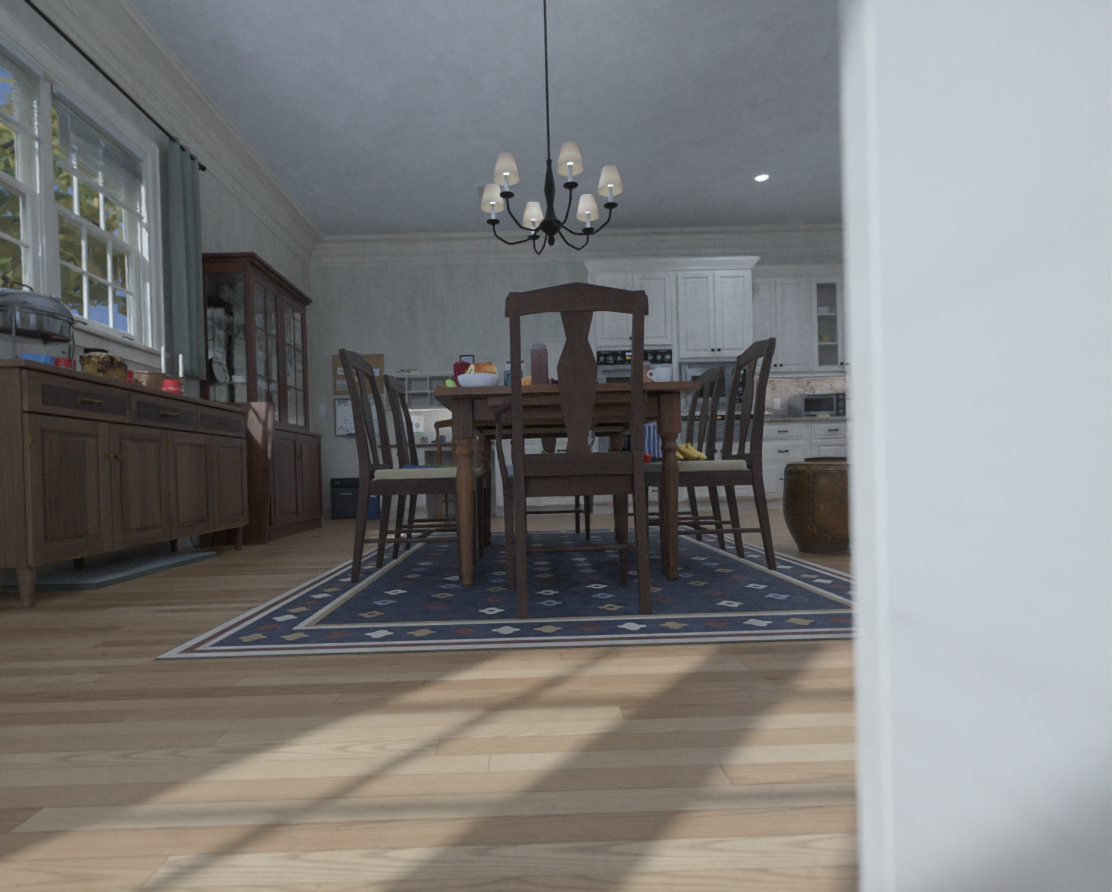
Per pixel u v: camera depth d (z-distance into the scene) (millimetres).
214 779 876
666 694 1157
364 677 1303
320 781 862
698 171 5090
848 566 2542
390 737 1000
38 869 681
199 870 672
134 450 2701
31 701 1213
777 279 6206
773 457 5938
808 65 3777
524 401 2219
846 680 1206
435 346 6529
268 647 1537
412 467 2557
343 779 865
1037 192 142
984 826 164
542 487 1853
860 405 219
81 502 2368
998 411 156
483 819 756
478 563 2878
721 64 3745
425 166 4885
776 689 1168
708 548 3188
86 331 3080
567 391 1795
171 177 3817
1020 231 147
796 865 653
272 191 5211
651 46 3569
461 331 6531
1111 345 126
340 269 6513
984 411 160
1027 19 144
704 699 1127
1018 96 147
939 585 180
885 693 209
